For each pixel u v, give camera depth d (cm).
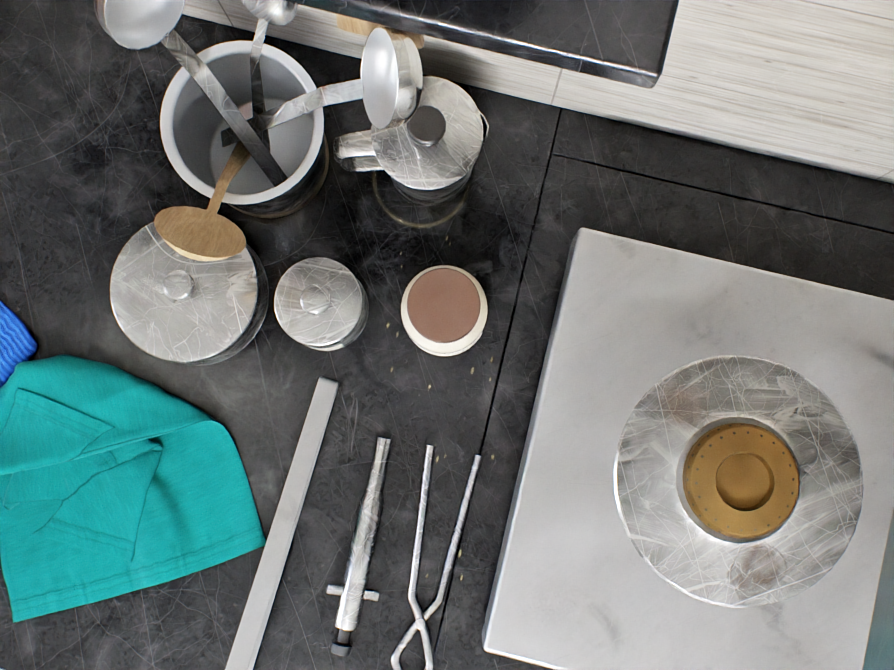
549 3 47.4
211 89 97.8
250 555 108.0
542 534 98.4
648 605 97.9
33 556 107.5
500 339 109.5
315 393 108.0
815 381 99.3
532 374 109.2
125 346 109.5
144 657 107.3
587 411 99.2
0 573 107.9
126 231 110.3
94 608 107.7
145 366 109.3
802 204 110.4
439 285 99.8
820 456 98.7
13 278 110.0
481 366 109.3
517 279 109.9
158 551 106.5
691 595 97.9
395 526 108.2
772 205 110.5
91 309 109.7
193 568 107.3
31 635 107.5
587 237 100.3
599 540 98.3
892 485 98.7
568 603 98.0
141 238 103.6
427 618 107.0
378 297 109.8
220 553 107.7
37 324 109.6
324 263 102.4
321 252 110.1
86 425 106.8
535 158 110.7
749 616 97.9
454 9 47.4
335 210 110.4
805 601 98.0
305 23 104.9
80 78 111.4
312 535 108.1
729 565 98.0
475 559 107.9
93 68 111.5
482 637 101.7
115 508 107.3
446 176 98.2
